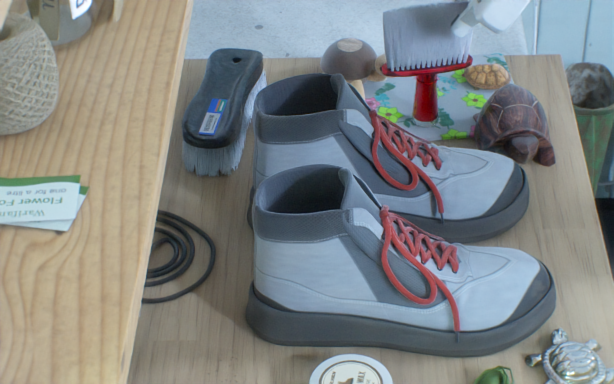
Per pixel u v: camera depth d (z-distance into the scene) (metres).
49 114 0.935
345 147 1.375
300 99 1.412
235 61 1.644
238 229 1.460
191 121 1.529
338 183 1.280
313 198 1.295
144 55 1.002
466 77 1.647
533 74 1.679
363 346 1.312
